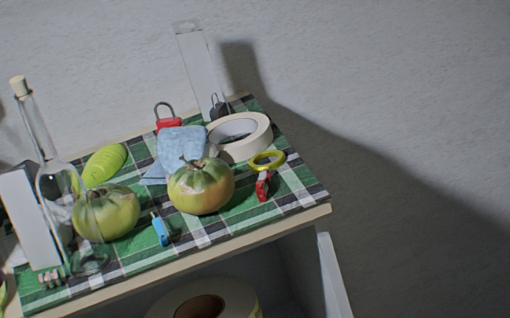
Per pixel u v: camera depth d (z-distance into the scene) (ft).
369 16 7.041
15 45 6.576
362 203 7.495
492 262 7.908
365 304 7.778
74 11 6.589
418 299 7.868
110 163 6.512
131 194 5.878
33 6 6.522
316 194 5.781
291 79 7.064
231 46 6.894
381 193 7.502
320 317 6.789
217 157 6.215
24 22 6.542
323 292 6.342
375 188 7.478
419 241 7.704
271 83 7.041
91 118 6.842
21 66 6.628
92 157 6.579
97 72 6.750
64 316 5.688
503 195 7.736
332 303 6.185
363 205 7.502
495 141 7.572
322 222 5.853
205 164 5.850
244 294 6.422
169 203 6.082
